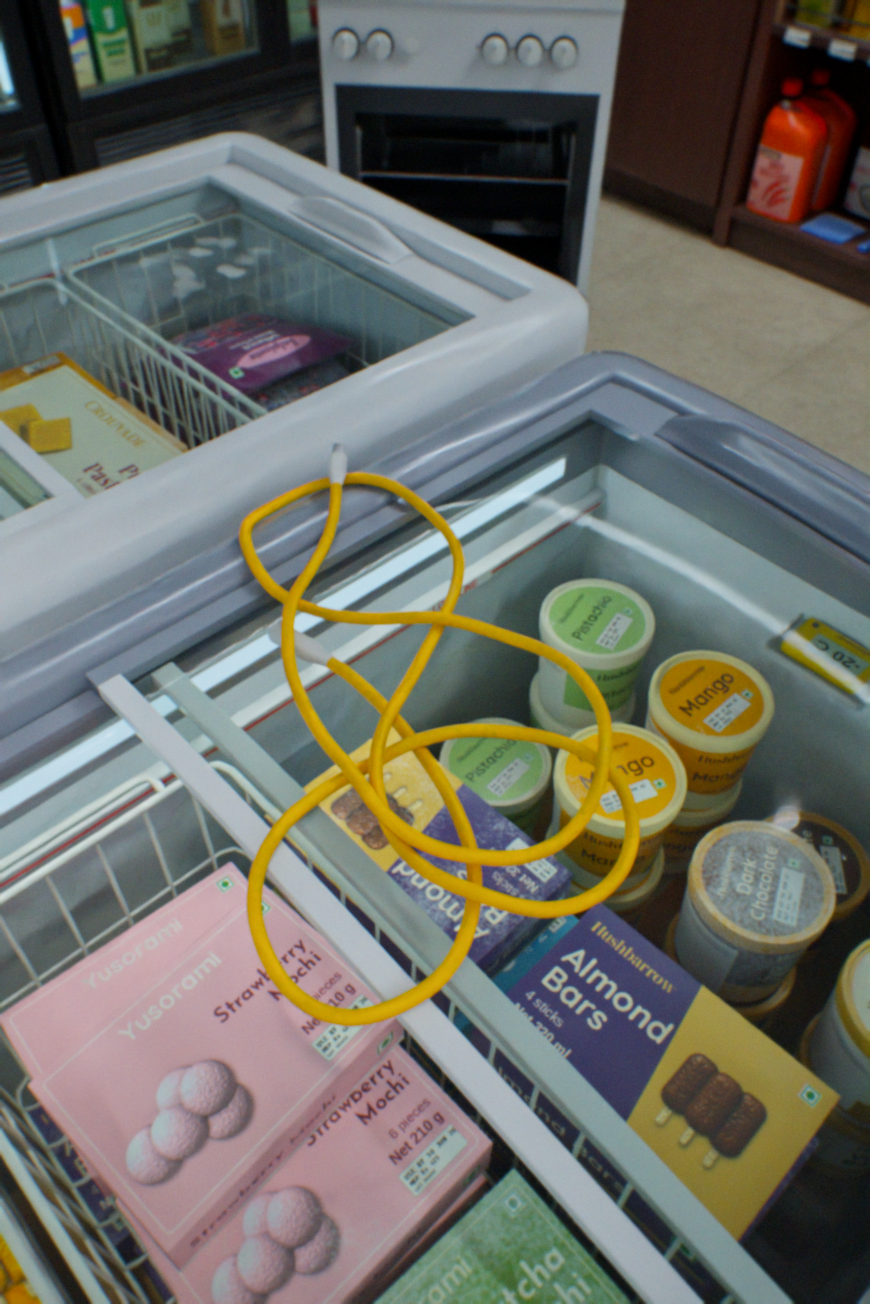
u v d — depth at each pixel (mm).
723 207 2850
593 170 1839
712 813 862
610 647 855
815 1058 703
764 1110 600
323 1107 583
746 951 685
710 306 2687
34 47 2435
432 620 638
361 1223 562
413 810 738
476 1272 546
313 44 2849
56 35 2378
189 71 2646
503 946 679
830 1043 673
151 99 2617
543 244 2252
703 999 647
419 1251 604
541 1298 538
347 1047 586
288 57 2818
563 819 771
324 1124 598
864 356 2525
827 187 2786
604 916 686
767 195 2750
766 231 2814
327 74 1754
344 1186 575
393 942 667
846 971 655
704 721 801
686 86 2739
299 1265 547
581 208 1889
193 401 1023
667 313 2658
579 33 1682
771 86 2648
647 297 2715
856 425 2317
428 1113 602
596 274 2801
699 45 2655
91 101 2516
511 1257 551
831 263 2721
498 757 902
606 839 746
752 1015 741
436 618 638
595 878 792
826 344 2562
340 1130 596
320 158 3092
